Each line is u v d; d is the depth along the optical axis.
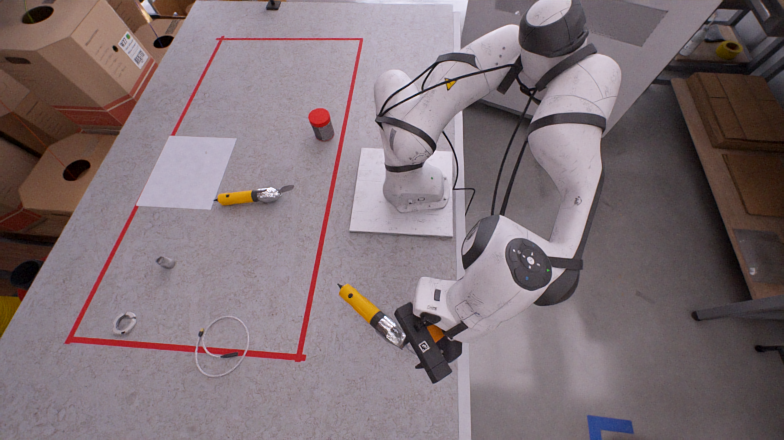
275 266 0.948
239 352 0.845
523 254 0.389
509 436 1.338
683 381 1.410
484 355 1.478
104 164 1.132
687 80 1.922
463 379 0.807
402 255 0.953
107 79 1.246
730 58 2.004
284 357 0.837
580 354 1.469
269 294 0.912
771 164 1.647
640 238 1.711
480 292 0.407
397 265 0.940
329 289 0.914
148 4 2.627
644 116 2.081
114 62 1.256
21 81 1.198
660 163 1.918
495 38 0.614
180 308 0.901
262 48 1.389
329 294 0.907
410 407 0.780
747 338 1.480
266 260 0.958
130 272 0.952
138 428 0.776
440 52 1.347
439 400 0.785
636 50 1.400
